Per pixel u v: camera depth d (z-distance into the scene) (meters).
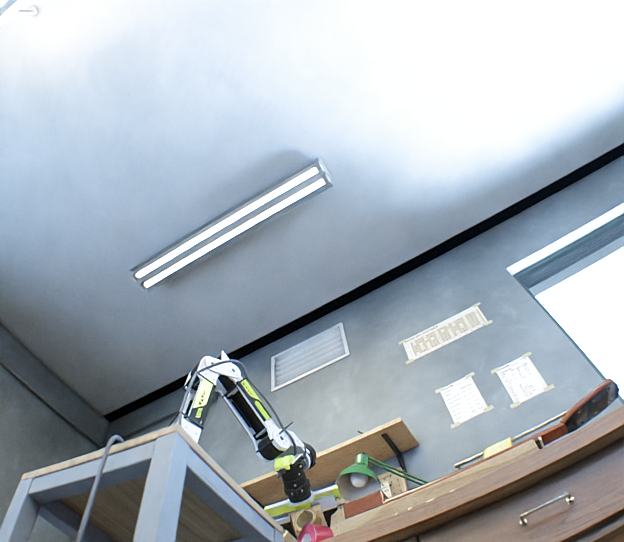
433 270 2.567
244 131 2.205
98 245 2.433
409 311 2.397
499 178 2.432
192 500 0.680
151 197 2.328
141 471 0.585
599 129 2.326
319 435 2.031
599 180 2.365
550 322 1.830
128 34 1.930
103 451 0.622
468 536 0.759
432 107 2.216
